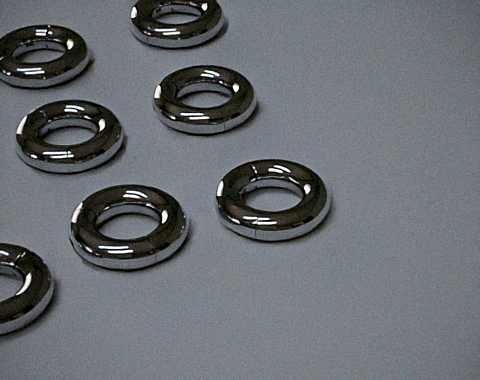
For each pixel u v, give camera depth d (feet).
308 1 1.495
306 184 1.176
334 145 1.267
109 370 1.027
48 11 1.485
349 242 1.148
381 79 1.360
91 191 1.213
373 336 1.053
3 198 1.206
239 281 1.109
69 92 1.349
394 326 1.062
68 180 1.227
